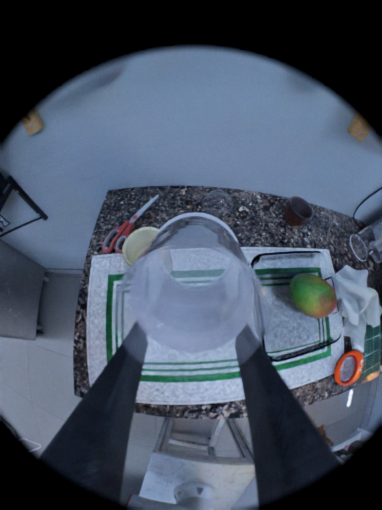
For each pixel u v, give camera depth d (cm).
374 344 34.7
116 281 40.5
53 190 44.8
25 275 97.7
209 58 12.8
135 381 7.0
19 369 106.2
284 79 14.2
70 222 65.4
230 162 39.9
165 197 47.8
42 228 66.8
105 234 44.6
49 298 128.3
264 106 22.2
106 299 39.3
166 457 36.7
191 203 47.1
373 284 40.7
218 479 33.1
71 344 118.1
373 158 21.9
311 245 44.0
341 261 42.8
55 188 44.1
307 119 21.8
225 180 46.5
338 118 17.6
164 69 15.3
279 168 38.8
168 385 34.2
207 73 16.4
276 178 42.6
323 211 47.9
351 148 23.4
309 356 35.3
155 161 40.4
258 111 23.8
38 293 114.2
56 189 44.7
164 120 28.2
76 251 94.4
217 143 34.3
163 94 21.4
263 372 5.9
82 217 63.0
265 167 39.5
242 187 48.5
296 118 22.7
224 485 31.9
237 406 33.0
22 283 94.4
